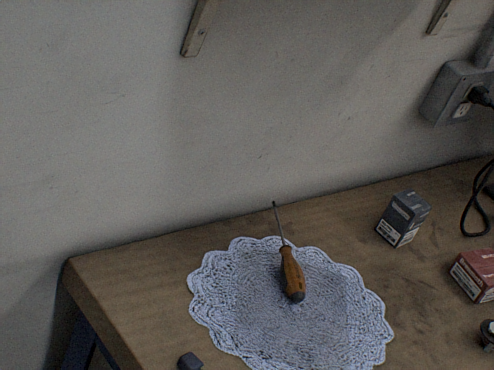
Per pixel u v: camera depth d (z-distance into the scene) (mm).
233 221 1360
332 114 1358
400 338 1283
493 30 1449
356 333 1258
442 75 1462
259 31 1119
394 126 1503
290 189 1437
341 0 1177
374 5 1229
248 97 1199
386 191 1569
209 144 1219
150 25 997
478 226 1583
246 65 1150
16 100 953
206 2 1005
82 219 1163
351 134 1434
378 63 1337
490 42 1458
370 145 1498
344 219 1462
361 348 1239
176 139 1167
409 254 1448
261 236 1355
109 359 1176
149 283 1197
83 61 973
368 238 1444
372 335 1266
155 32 1009
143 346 1109
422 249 1471
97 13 938
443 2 1323
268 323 1210
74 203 1131
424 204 1427
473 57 1504
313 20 1170
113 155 1112
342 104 1355
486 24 1454
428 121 1566
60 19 914
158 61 1045
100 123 1058
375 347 1245
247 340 1175
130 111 1075
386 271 1393
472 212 1612
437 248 1488
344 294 1311
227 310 1202
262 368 1146
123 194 1179
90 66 985
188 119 1154
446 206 1598
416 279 1403
